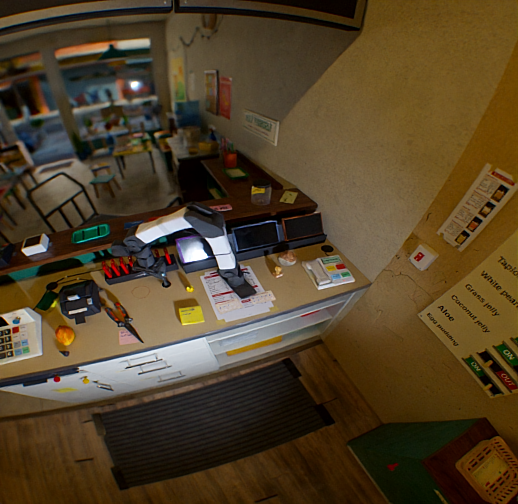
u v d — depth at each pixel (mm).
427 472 564
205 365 1323
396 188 791
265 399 1454
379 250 985
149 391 1432
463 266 664
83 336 817
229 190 1554
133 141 3562
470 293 651
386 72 586
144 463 1072
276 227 1135
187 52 2166
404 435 905
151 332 861
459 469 510
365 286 1088
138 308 931
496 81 357
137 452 1119
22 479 815
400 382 1093
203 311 944
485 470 484
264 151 1547
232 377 1556
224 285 1041
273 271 1112
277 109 1208
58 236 986
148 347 816
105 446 1117
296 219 1155
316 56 777
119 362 886
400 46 490
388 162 772
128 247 766
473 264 631
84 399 1209
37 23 274
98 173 3676
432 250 742
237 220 1141
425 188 690
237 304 975
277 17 473
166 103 4048
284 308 974
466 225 611
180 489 979
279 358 1679
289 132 1211
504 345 570
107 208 2905
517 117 368
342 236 1177
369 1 444
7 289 928
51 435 1095
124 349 800
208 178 2058
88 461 1021
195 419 1324
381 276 1023
